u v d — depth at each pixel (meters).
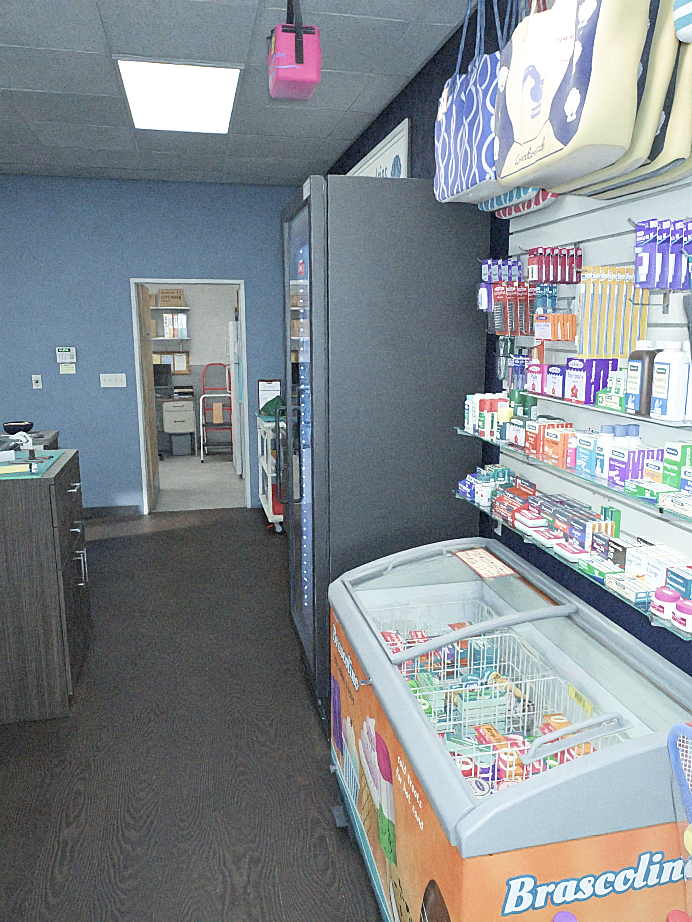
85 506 6.171
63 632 2.974
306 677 3.395
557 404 2.143
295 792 2.563
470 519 2.713
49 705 3.021
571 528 1.852
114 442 6.119
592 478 1.973
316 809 2.474
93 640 3.791
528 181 1.682
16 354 5.809
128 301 5.919
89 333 5.901
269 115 4.013
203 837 2.339
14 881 2.155
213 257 6.000
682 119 1.400
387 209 2.412
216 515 6.252
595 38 1.335
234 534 5.691
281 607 4.230
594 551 1.750
